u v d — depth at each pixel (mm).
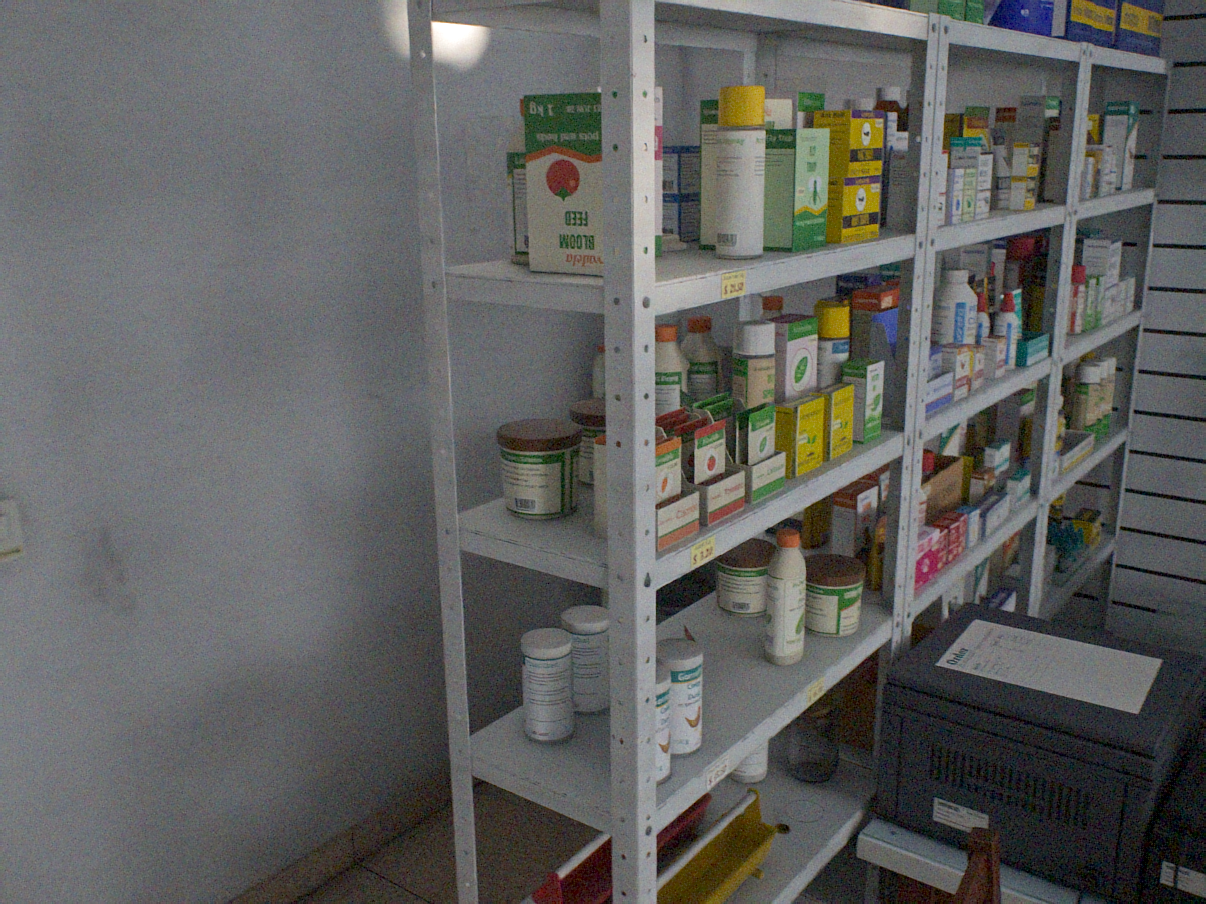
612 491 1215
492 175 3054
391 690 3048
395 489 2947
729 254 1380
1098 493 3161
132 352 2304
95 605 2324
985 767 1716
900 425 1810
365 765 3014
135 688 2428
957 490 2317
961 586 2365
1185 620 3098
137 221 2269
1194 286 2900
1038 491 2469
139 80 2228
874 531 2023
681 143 3736
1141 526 3112
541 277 1234
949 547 2070
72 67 2120
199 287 2403
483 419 3175
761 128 1346
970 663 1812
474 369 3115
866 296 1906
